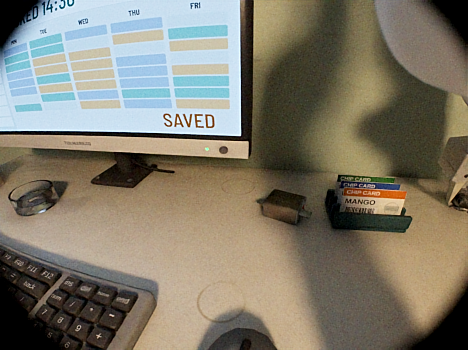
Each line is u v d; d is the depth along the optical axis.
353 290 0.225
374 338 0.176
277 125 0.455
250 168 0.501
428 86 0.369
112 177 0.446
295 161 0.485
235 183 0.440
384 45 0.354
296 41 0.378
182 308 0.212
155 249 0.286
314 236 0.304
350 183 0.324
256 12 0.367
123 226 0.327
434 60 0.054
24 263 0.224
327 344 0.176
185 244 0.294
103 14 0.247
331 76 0.395
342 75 0.391
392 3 0.051
